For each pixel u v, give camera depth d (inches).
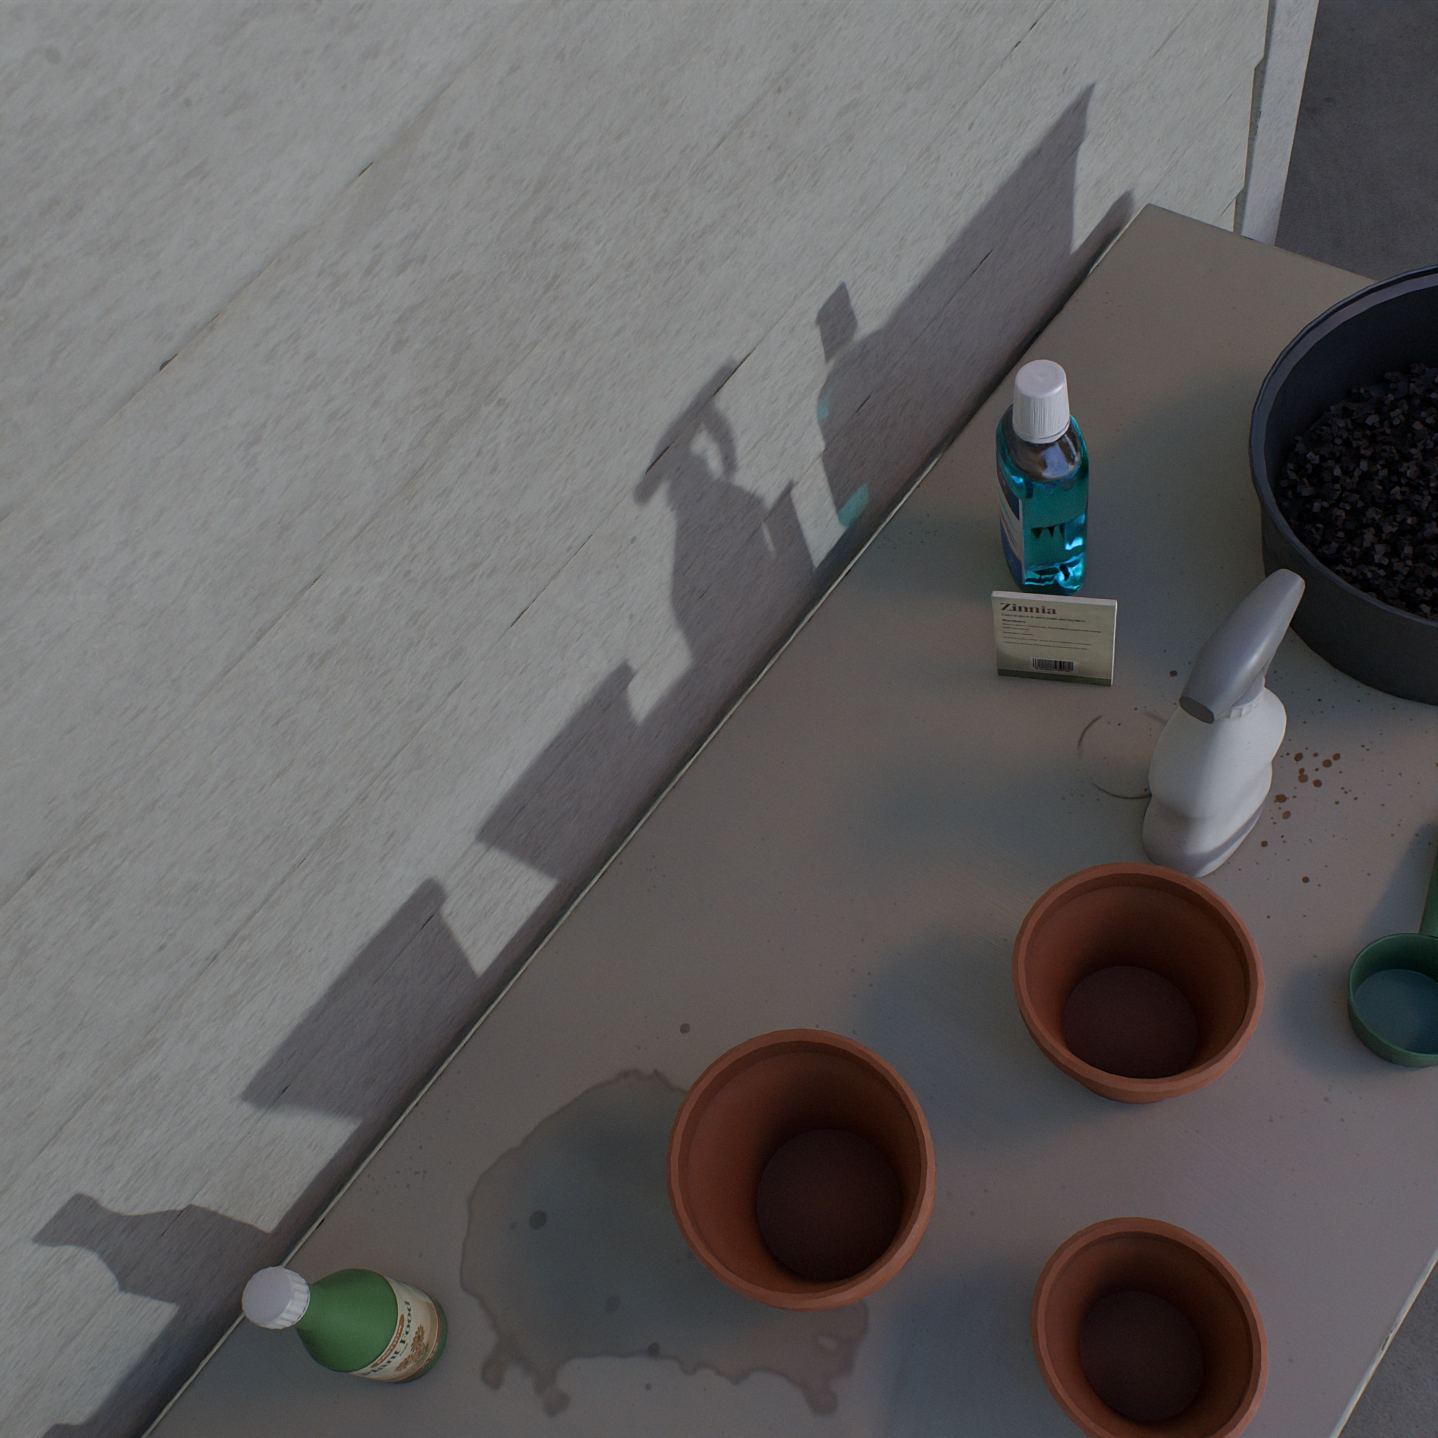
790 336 39.69
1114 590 44.79
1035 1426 35.26
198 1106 35.53
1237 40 53.06
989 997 39.92
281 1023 36.46
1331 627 40.40
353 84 25.01
